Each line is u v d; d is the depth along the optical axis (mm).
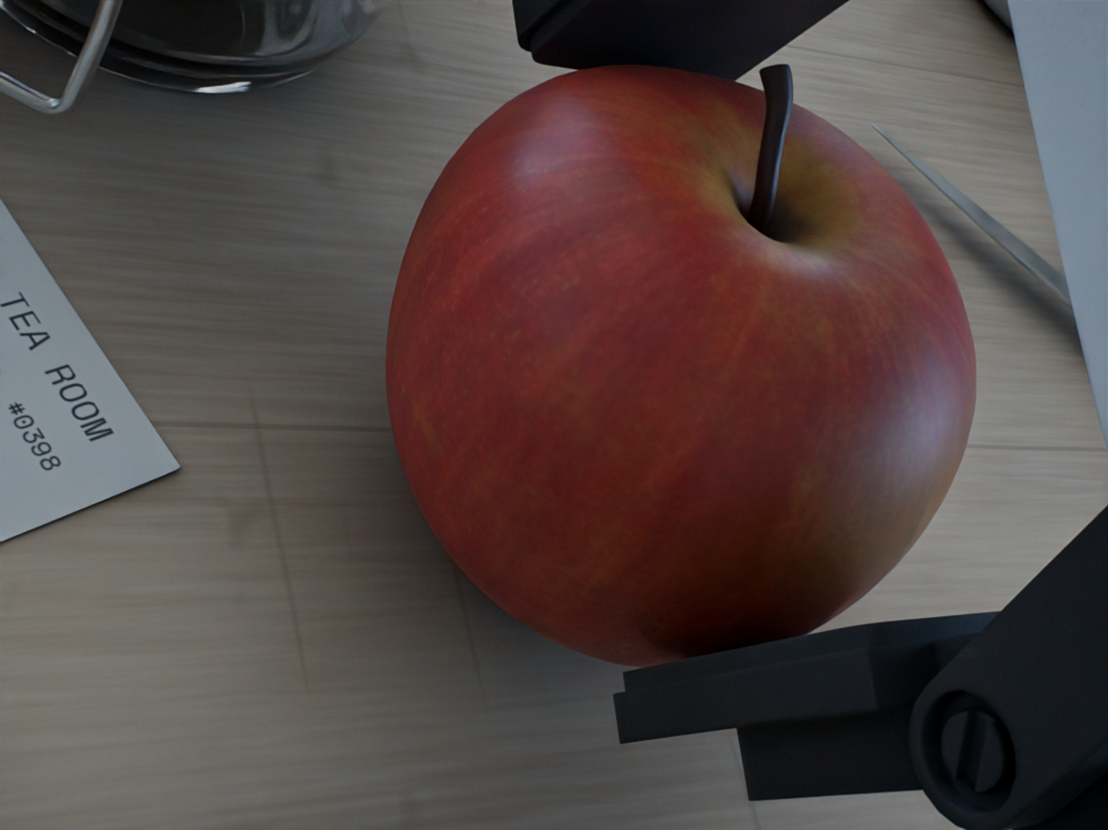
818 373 144
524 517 153
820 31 295
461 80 240
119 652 164
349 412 195
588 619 160
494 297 148
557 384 144
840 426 145
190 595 171
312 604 177
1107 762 114
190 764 161
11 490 168
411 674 178
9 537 165
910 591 222
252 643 171
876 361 147
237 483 182
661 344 142
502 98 242
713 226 148
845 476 146
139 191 199
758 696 138
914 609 220
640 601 154
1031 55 107
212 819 159
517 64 249
